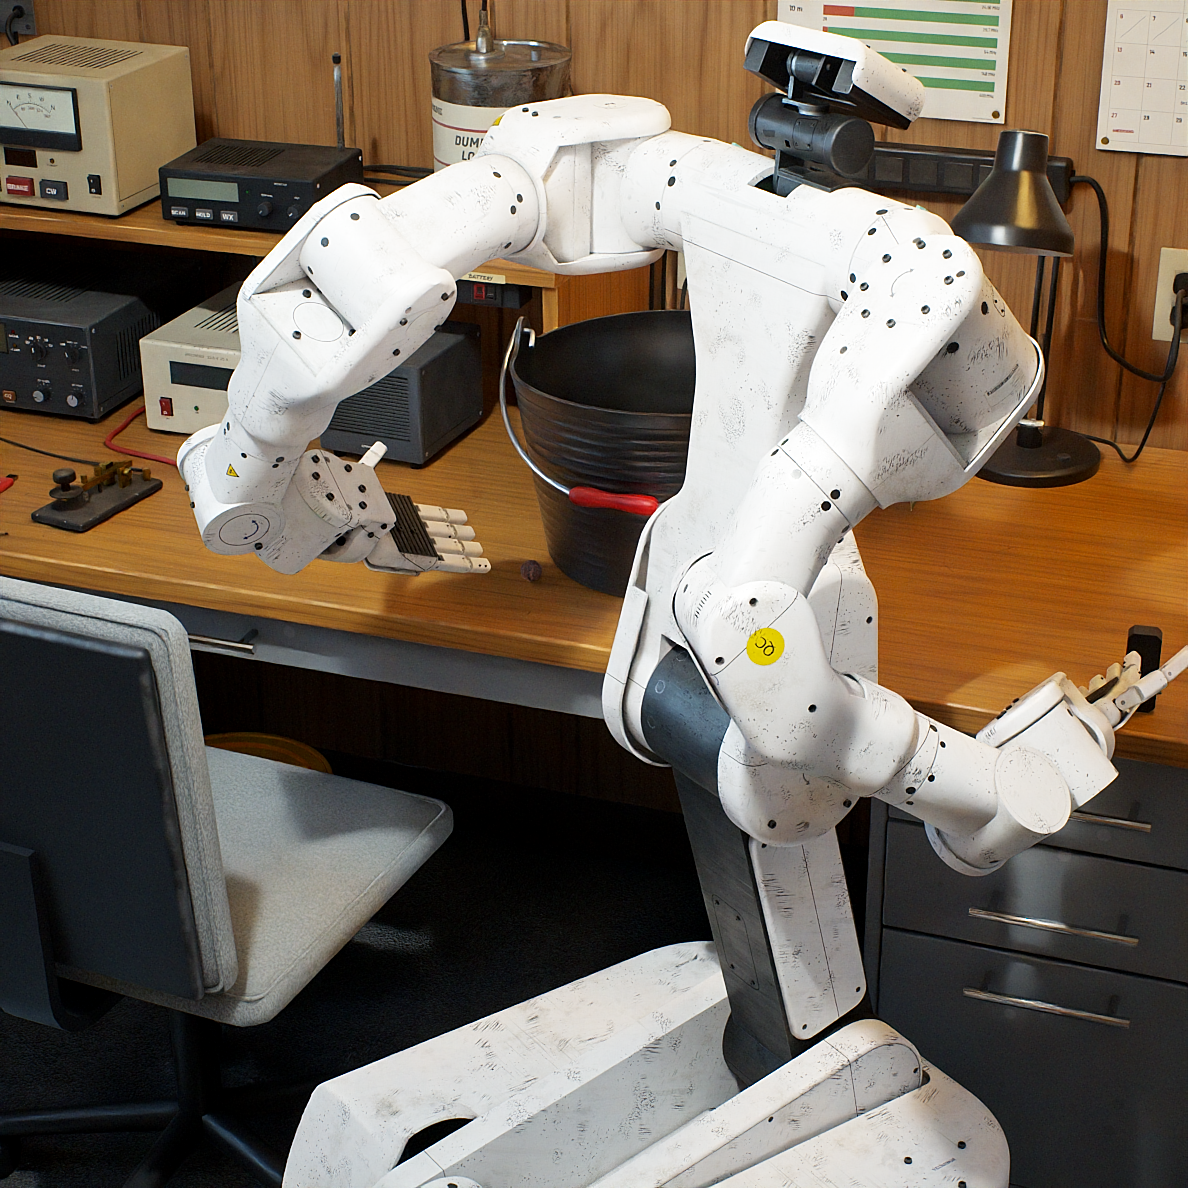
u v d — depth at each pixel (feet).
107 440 9.495
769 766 6.628
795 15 9.222
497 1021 7.947
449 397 9.310
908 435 5.727
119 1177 9.136
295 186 8.943
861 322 5.780
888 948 8.075
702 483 6.701
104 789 7.179
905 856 7.900
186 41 10.235
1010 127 9.130
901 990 8.127
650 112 6.765
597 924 10.703
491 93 8.834
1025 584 8.258
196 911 7.397
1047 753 6.333
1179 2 8.690
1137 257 9.163
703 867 7.311
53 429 9.669
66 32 10.427
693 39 9.431
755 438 6.474
